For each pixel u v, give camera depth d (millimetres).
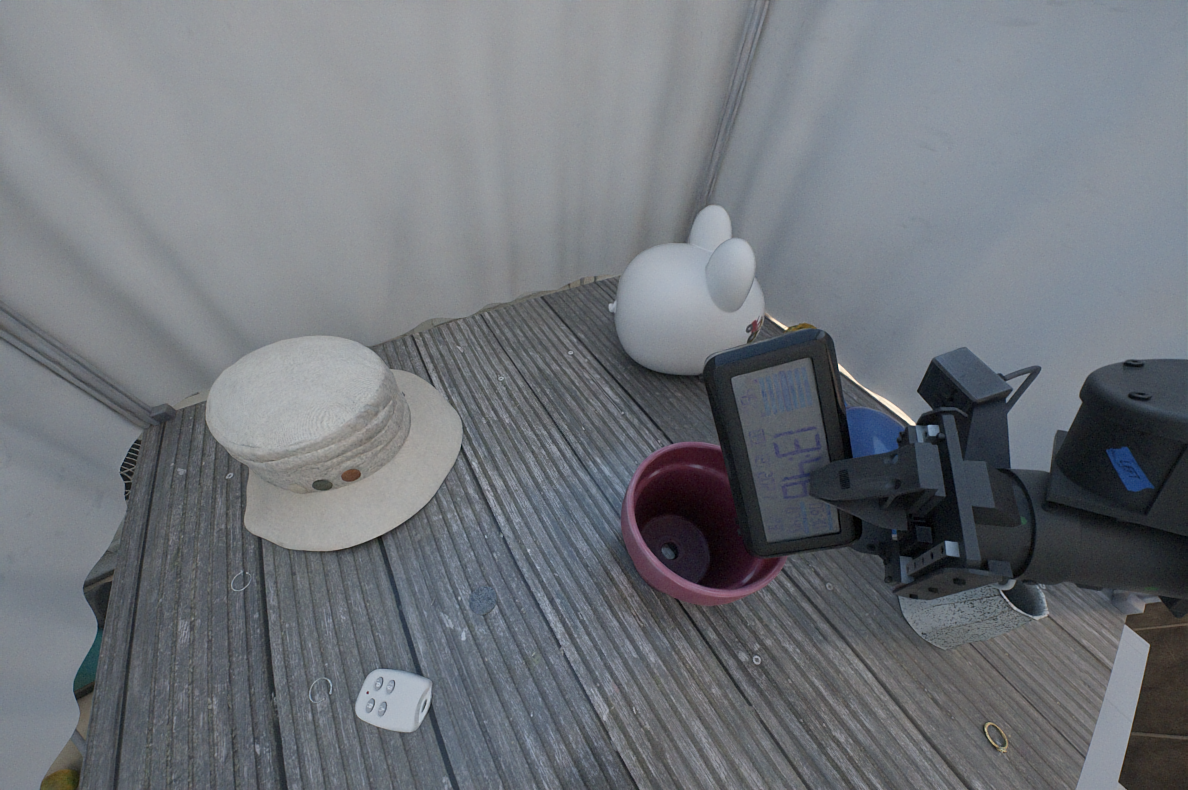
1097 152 294
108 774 228
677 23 449
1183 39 237
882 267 504
